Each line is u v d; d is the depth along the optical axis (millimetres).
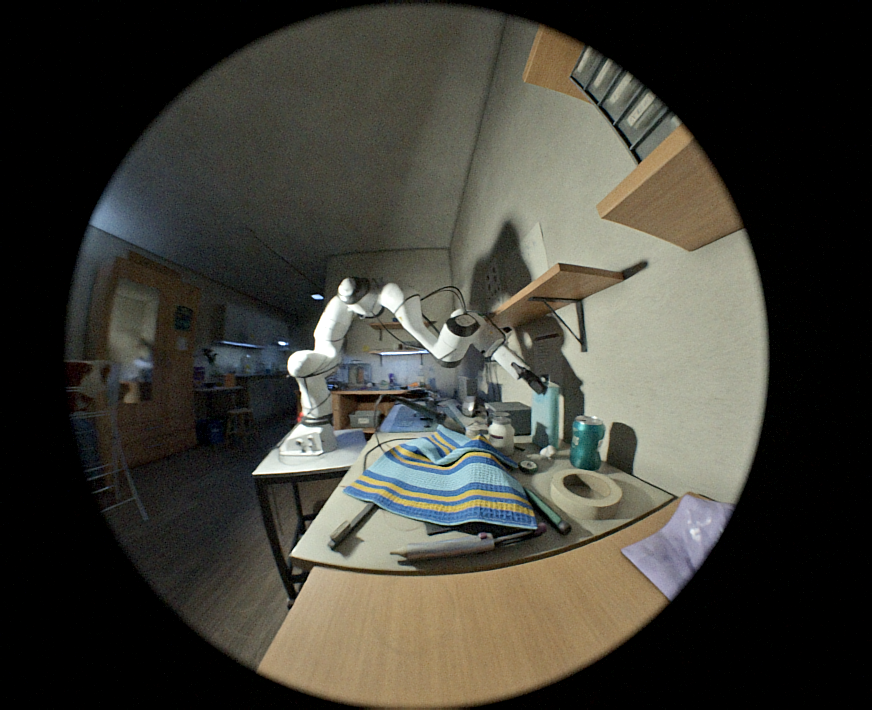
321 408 640
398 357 2096
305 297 3471
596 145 242
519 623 78
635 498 183
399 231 1851
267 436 2227
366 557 170
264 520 416
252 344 2873
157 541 412
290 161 930
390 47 389
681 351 180
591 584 90
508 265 784
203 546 522
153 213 845
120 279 776
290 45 295
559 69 132
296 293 3203
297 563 155
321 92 555
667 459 186
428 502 267
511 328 548
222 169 808
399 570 155
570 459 318
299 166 986
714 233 96
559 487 238
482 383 1238
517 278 720
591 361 384
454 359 558
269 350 3627
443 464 386
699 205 79
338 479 1399
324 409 649
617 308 304
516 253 704
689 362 167
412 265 2170
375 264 2178
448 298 2135
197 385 1745
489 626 81
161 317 1224
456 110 710
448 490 296
